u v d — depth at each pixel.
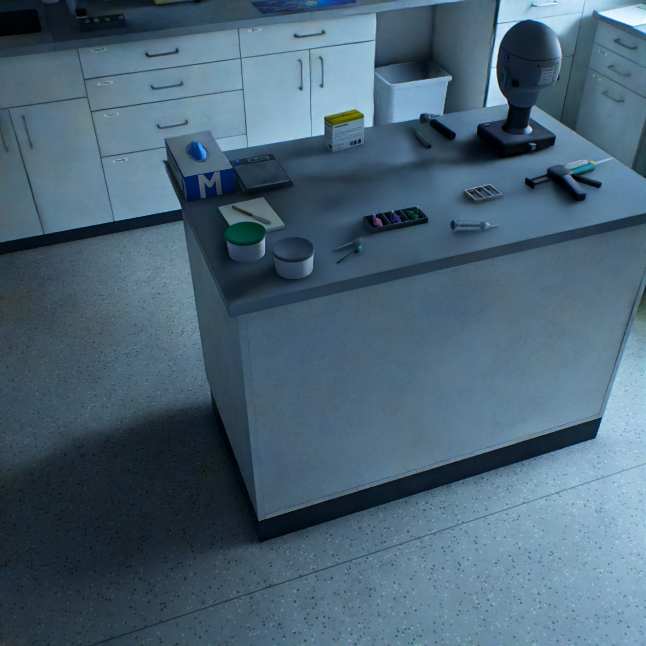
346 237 1.730
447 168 1.994
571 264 1.849
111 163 3.116
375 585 1.980
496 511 2.162
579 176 1.905
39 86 2.838
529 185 1.896
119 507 2.191
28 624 1.906
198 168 1.861
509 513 2.156
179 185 1.939
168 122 3.096
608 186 1.905
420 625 1.890
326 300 1.642
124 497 2.219
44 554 2.069
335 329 1.703
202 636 1.875
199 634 1.879
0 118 2.858
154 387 2.590
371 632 1.877
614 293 1.976
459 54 3.703
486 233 1.736
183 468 2.304
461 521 2.136
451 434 2.098
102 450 2.366
